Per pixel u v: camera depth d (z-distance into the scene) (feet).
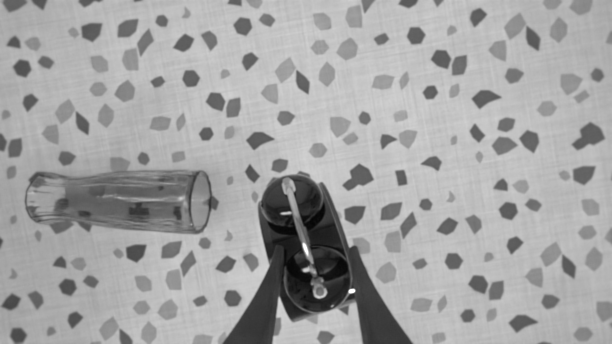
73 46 1.522
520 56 1.476
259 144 1.518
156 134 1.528
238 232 1.535
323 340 1.544
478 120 1.490
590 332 1.513
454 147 1.497
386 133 1.502
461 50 1.481
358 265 0.623
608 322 1.509
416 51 1.486
